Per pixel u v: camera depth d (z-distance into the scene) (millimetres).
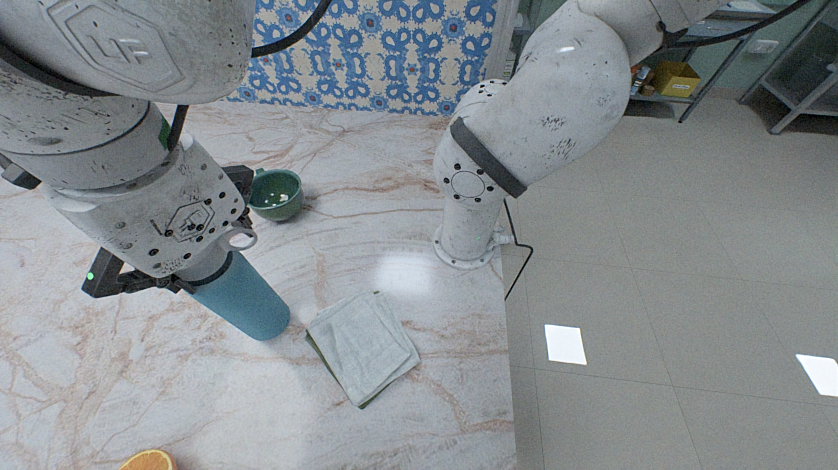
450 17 671
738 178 2107
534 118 234
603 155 2233
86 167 163
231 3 113
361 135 804
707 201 1959
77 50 104
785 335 1419
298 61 780
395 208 645
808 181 2105
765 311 1492
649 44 240
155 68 111
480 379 441
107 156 165
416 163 738
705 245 1737
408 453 386
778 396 1257
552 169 273
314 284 530
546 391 1249
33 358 445
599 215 1862
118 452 379
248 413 408
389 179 701
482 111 258
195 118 835
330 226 611
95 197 182
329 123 835
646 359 1337
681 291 1550
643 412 1210
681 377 1294
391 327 471
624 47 231
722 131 2465
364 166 727
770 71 2519
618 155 2237
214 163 245
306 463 377
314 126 825
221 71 120
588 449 1130
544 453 1120
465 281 540
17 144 144
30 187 172
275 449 385
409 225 617
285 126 822
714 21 1941
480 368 451
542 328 1413
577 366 1312
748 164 2206
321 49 751
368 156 751
